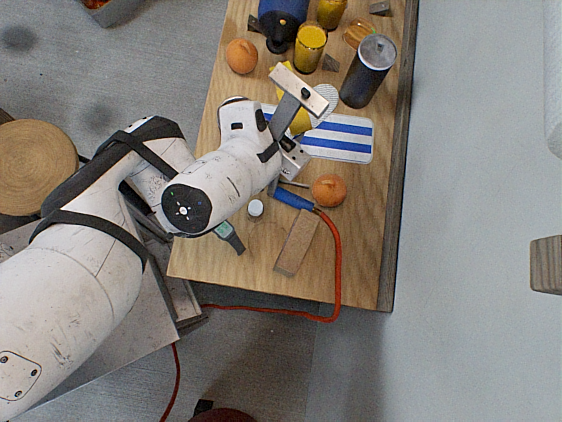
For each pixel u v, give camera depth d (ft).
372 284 2.884
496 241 1.686
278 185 2.998
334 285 2.857
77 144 5.621
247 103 1.758
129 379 4.966
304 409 5.067
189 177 1.507
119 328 2.797
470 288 1.819
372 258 2.930
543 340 1.328
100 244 1.149
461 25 2.427
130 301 1.197
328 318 2.982
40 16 6.041
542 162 1.489
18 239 2.878
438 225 2.257
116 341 2.775
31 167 3.911
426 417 2.007
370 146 3.132
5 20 5.973
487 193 1.819
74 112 5.729
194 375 5.045
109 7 5.759
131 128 1.699
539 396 1.302
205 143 3.025
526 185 1.557
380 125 3.196
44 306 0.927
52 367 0.919
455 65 2.411
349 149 3.109
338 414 3.573
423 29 3.122
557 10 0.771
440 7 2.837
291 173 2.006
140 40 6.099
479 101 2.043
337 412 3.616
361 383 3.097
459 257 1.965
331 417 3.789
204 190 1.492
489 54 2.026
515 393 1.414
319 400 4.408
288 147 1.989
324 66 3.222
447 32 2.627
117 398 4.903
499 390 1.500
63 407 4.827
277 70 1.708
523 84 1.693
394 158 3.031
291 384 5.124
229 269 2.817
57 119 5.682
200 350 5.122
